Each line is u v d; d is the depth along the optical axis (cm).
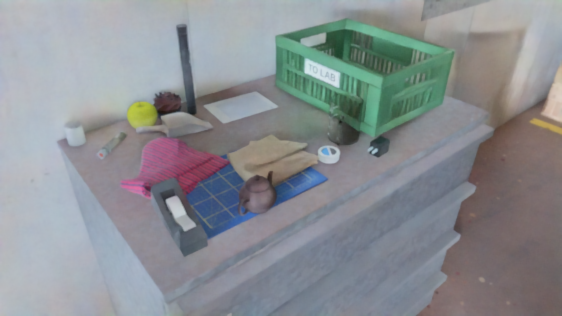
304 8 138.7
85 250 125.4
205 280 71.5
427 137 107.7
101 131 109.6
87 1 96.7
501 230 211.4
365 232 102.5
